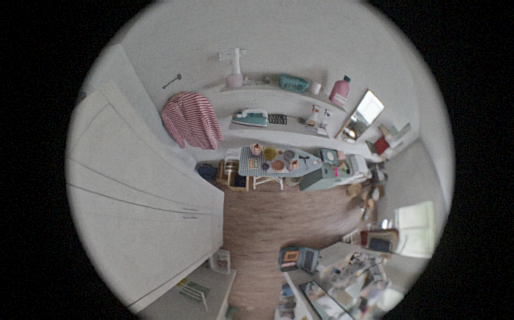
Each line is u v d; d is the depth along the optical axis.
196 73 0.380
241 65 0.404
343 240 1.126
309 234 1.433
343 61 0.203
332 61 0.248
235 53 0.242
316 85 0.402
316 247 1.276
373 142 0.839
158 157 0.346
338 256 0.691
